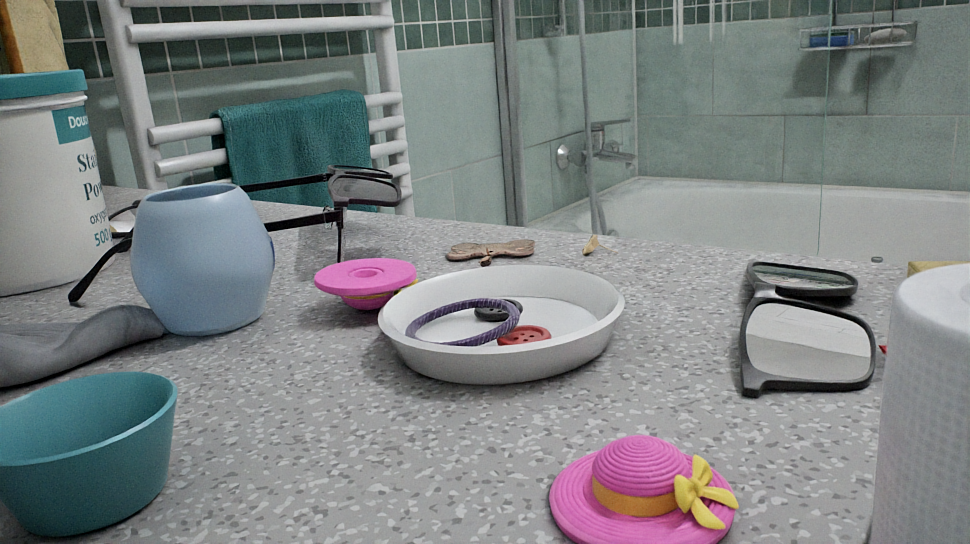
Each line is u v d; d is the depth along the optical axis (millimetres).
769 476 210
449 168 1620
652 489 187
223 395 285
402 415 259
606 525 187
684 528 183
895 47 1861
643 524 186
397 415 260
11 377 300
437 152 1582
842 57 1934
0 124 407
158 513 215
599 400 259
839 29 1910
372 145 1428
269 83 1227
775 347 271
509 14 1656
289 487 222
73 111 443
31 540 207
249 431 257
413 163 1526
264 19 1206
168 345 339
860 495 199
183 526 208
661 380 270
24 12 632
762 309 296
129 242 395
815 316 290
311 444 245
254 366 309
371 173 486
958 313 117
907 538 126
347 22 1213
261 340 336
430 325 324
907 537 126
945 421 115
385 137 1454
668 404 253
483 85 1682
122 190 752
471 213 1700
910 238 1896
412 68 1492
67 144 438
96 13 998
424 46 1513
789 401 249
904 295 126
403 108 1485
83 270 452
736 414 243
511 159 1761
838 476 207
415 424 253
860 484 203
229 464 237
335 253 467
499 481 217
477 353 264
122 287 431
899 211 1897
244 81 1189
